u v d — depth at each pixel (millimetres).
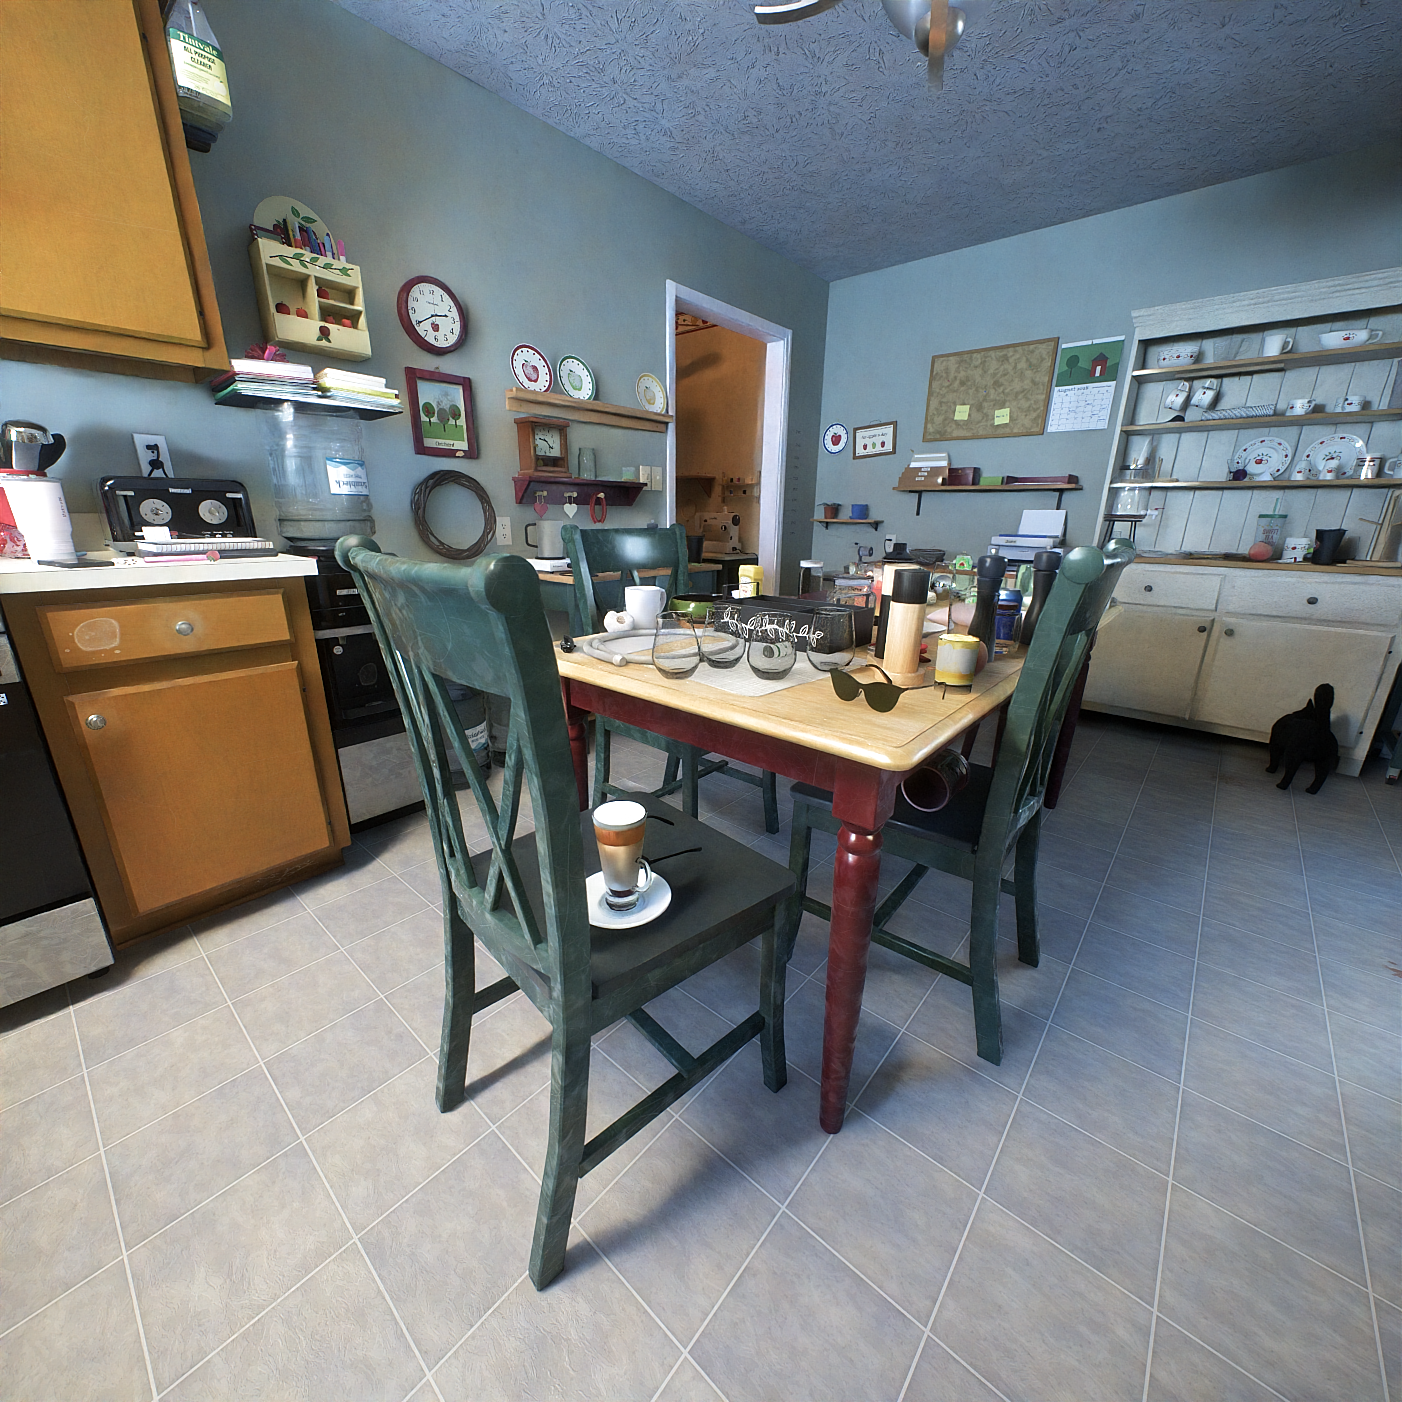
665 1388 753
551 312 2546
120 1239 898
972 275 3441
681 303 3098
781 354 3769
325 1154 1020
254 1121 1073
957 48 1965
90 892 1329
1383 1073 1195
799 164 2631
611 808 884
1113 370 3116
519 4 1815
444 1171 996
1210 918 1650
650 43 1960
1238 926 1619
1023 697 986
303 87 1804
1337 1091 1156
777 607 1388
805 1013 1320
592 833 1132
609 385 2839
